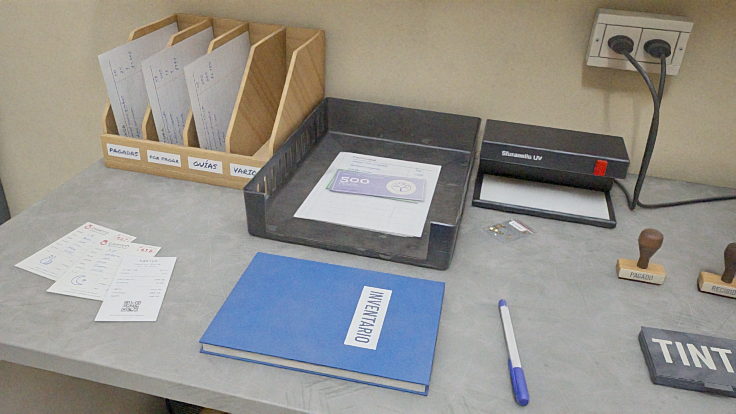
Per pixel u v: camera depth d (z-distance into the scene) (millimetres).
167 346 589
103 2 1057
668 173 969
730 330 656
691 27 827
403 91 1007
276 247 744
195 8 1023
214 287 671
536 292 695
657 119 781
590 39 887
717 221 859
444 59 966
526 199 858
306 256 731
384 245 754
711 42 868
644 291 708
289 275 673
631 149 965
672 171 966
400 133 1016
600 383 578
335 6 967
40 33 1115
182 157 860
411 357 574
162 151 864
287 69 1012
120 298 644
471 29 935
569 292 698
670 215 867
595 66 919
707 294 710
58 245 722
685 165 957
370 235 771
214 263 709
